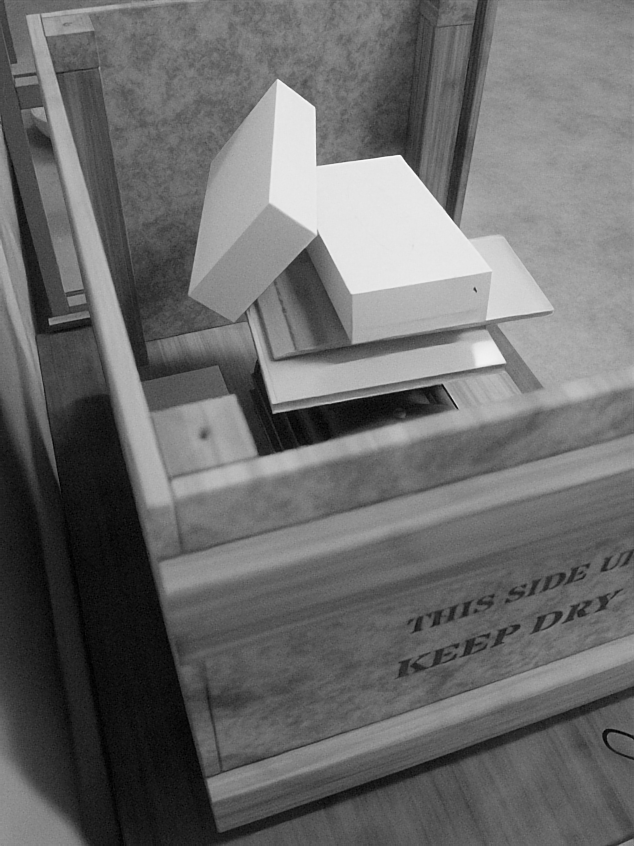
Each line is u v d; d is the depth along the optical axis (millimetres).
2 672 477
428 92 764
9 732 455
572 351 1604
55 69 637
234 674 440
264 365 581
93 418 910
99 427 901
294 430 656
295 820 627
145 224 808
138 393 357
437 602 459
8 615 544
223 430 343
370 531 354
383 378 569
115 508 827
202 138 762
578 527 408
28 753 493
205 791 640
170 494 321
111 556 788
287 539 350
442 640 499
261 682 458
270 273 584
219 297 598
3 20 1842
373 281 547
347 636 452
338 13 719
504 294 614
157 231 818
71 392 937
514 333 1637
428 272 553
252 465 331
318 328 592
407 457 349
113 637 729
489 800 640
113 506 829
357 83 774
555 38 2667
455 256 567
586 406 367
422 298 553
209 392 805
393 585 386
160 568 338
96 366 967
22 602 616
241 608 355
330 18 720
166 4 666
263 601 357
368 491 357
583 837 621
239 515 338
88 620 740
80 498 834
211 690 444
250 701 471
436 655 512
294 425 661
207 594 338
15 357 1014
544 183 2032
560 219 1923
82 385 945
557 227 1899
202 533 339
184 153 767
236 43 708
